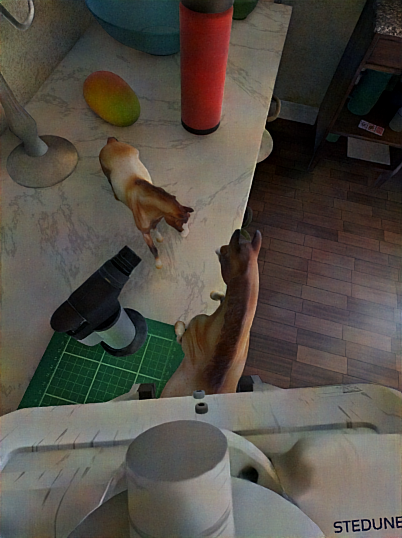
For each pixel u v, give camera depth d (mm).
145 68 656
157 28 715
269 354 1241
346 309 1344
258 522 57
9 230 461
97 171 521
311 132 1851
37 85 633
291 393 150
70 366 374
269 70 673
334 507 86
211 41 422
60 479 98
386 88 1605
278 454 102
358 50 1232
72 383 365
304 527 63
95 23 727
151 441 57
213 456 51
